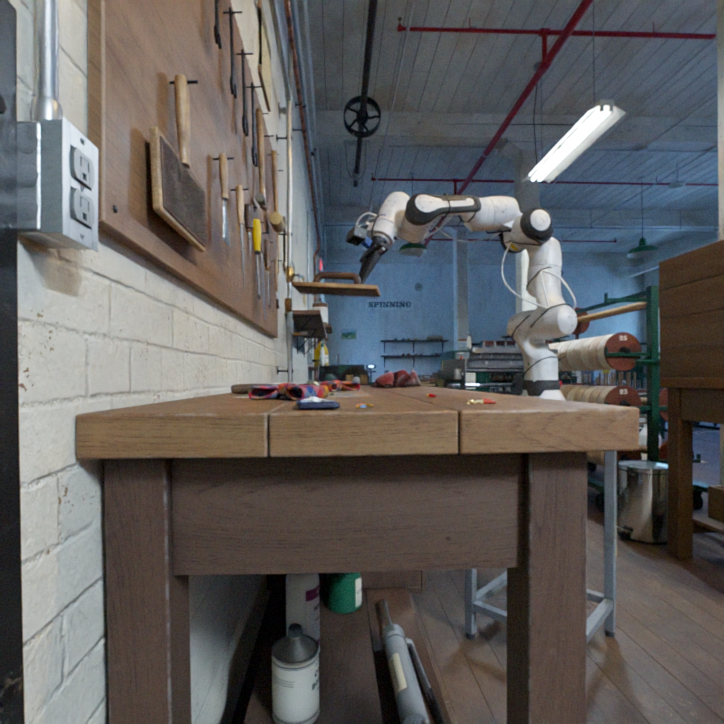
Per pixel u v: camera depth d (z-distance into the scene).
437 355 10.822
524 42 4.111
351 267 11.040
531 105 5.081
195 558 0.527
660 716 1.137
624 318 11.313
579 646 0.530
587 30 3.971
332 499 0.533
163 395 0.722
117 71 0.529
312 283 1.374
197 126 0.838
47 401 0.428
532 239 1.434
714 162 6.470
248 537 0.529
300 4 3.290
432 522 0.538
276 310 1.955
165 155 0.615
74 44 0.475
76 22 0.479
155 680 0.510
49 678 0.424
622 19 3.850
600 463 2.990
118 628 0.509
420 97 4.929
